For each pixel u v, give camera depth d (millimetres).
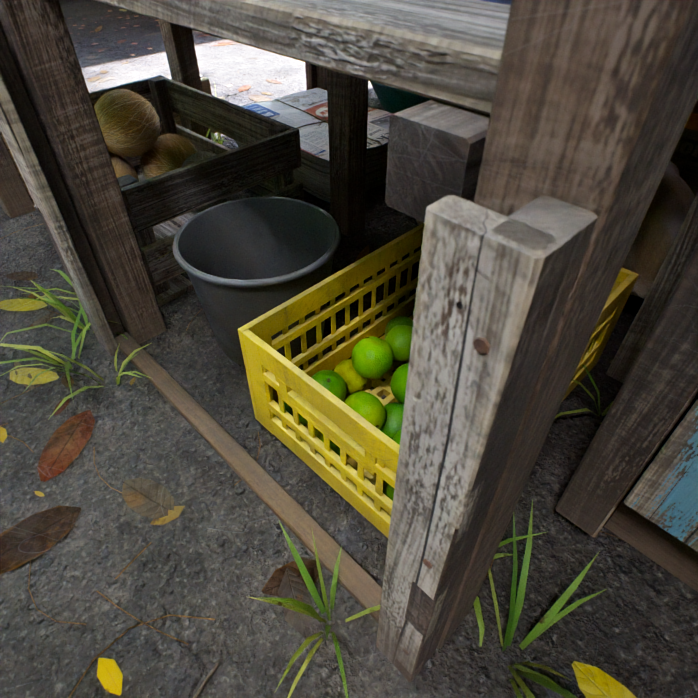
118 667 441
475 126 190
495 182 180
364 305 815
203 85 1224
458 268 162
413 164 203
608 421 415
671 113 154
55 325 779
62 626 467
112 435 626
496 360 170
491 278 154
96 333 724
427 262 171
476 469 211
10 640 458
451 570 292
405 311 763
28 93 530
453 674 438
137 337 737
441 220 157
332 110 834
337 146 867
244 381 692
